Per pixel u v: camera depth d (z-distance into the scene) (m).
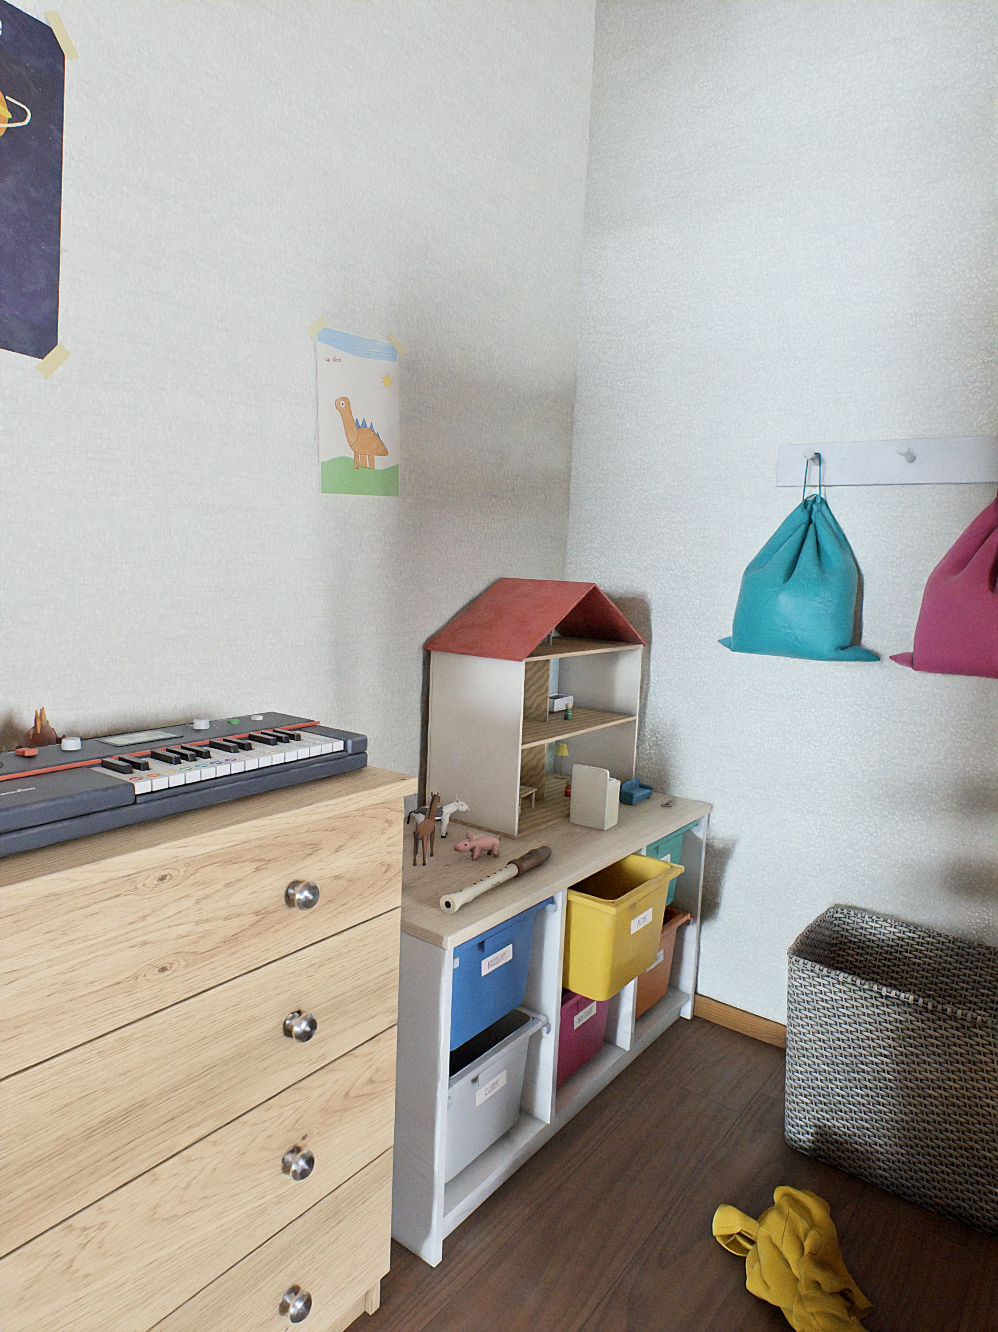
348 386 1.565
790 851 1.923
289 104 1.402
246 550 1.428
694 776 2.051
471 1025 1.391
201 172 1.290
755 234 1.870
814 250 1.798
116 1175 0.851
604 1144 1.610
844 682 1.825
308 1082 1.050
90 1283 0.841
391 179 1.597
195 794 0.937
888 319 1.722
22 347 1.114
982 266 1.618
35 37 1.088
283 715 1.231
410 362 1.689
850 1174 1.560
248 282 1.375
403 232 1.636
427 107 1.651
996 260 1.604
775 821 1.939
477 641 1.736
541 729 1.842
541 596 1.830
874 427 1.753
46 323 1.135
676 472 2.022
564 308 2.094
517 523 2.035
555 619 1.727
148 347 1.253
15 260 1.097
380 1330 1.207
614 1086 1.789
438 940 1.259
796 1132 1.611
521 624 1.747
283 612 1.504
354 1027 1.106
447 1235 1.378
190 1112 0.914
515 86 1.855
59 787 0.846
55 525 1.174
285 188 1.413
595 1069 1.735
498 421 1.934
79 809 0.829
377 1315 1.230
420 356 1.709
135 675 1.292
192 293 1.300
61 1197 0.807
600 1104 1.728
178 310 1.284
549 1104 1.556
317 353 1.500
